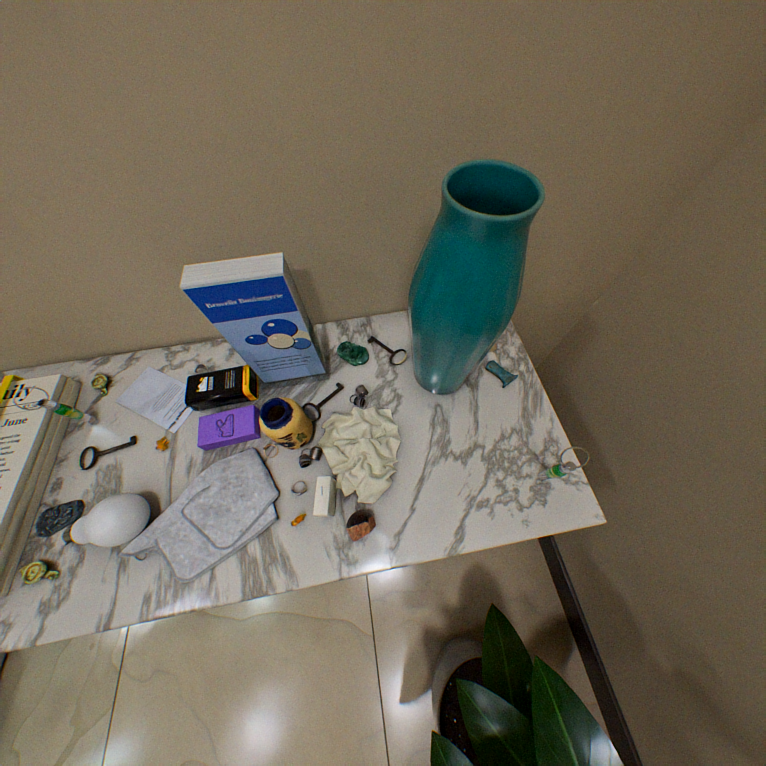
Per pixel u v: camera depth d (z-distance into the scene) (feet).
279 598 3.192
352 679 2.880
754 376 1.298
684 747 1.963
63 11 0.667
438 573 3.279
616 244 1.635
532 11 0.799
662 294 1.630
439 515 1.244
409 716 2.755
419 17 0.772
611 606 2.441
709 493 1.557
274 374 1.475
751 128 1.183
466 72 0.885
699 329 1.480
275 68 0.806
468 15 0.784
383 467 1.281
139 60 0.750
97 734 2.728
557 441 1.386
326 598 3.186
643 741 2.328
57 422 1.410
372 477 1.248
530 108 0.995
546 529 1.214
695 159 1.270
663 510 1.835
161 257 1.223
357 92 0.880
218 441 1.337
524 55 0.875
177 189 1.017
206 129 0.892
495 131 1.037
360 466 1.258
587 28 0.848
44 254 1.127
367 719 2.749
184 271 0.957
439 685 2.362
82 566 1.175
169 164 0.951
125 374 1.590
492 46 0.845
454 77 0.890
